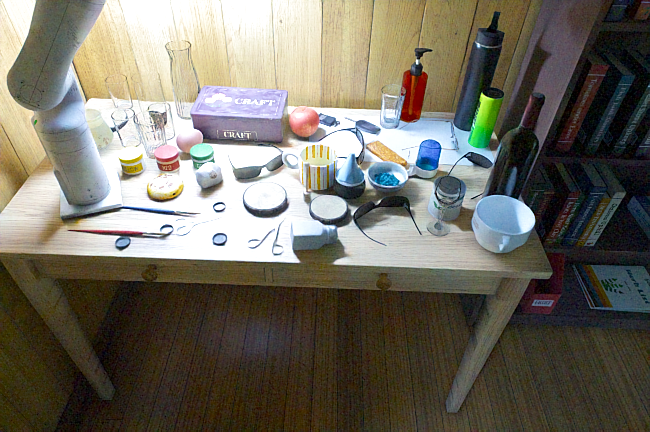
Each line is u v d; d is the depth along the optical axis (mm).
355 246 1011
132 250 985
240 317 1741
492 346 1221
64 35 796
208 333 1688
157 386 1541
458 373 1383
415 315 1769
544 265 987
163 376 1567
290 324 1725
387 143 1292
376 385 1564
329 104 1450
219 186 1143
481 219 1041
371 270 983
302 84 1407
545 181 1306
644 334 1740
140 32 1312
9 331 1149
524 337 1714
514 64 1348
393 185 1136
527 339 1709
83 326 1497
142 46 1340
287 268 985
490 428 1473
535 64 1242
